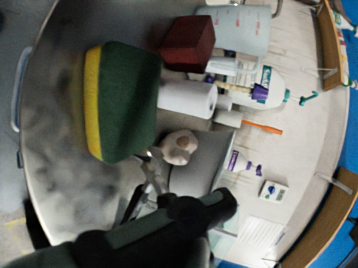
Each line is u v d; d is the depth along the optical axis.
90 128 0.093
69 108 0.080
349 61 0.281
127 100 0.097
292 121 0.489
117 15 0.080
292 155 0.501
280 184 0.513
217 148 0.273
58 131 0.076
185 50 0.134
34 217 0.496
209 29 0.143
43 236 0.448
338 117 0.381
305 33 0.378
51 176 0.075
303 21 0.360
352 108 0.331
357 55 0.230
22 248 0.293
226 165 0.508
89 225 0.119
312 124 0.449
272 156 0.539
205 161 0.266
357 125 0.323
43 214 0.066
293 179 0.504
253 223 0.589
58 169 0.081
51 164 0.074
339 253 0.319
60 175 0.083
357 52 0.223
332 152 0.411
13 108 0.075
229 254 0.655
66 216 0.090
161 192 0.147
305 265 0.311
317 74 0.400
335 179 0.400
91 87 0.079
